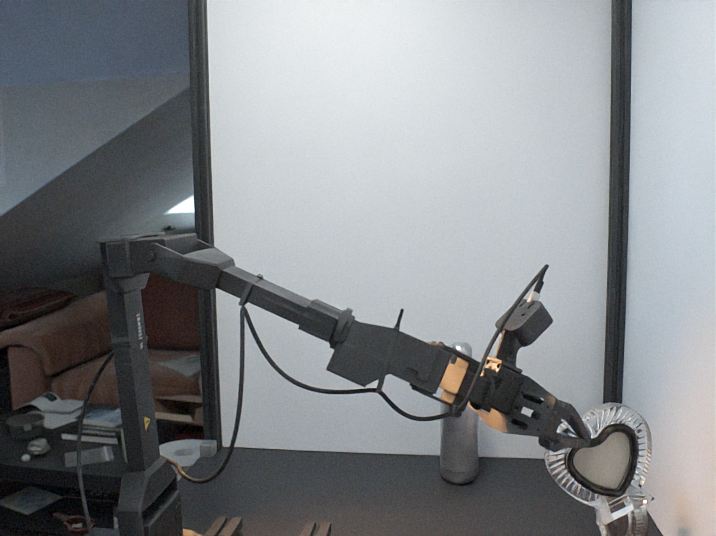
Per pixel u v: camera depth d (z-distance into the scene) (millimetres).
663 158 1008
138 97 2582
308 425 1364
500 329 683
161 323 3518
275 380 1363
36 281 4275
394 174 1285
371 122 1280
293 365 1355
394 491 1174
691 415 887
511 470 1254
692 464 880
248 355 1365
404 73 1262
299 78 1289
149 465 715
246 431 1384
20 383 3072
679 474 929
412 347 657
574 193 1244
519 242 1267
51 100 2642
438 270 1294
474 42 1238
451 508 1106
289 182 1314
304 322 661
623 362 1237
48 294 3348
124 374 695
